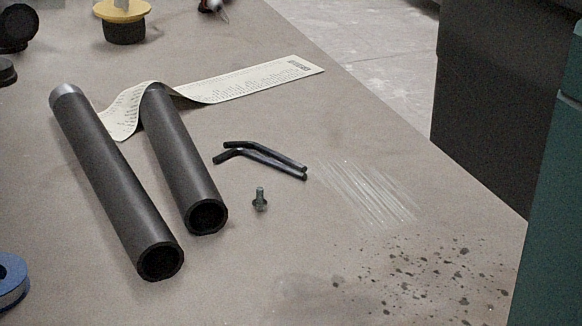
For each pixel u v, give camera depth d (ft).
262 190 1.934
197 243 1.833
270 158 2.158
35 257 1.776
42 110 2.431
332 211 1.964
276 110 2.469
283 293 1.679
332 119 2.420
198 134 2.315
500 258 1.806
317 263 1.774
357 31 11.101
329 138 2.309
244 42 2.982
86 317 1.602
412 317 1.620
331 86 2.640
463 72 4.129
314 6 12.029
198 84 2.618
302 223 1.914
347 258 1.793
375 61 10.136
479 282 1.727
